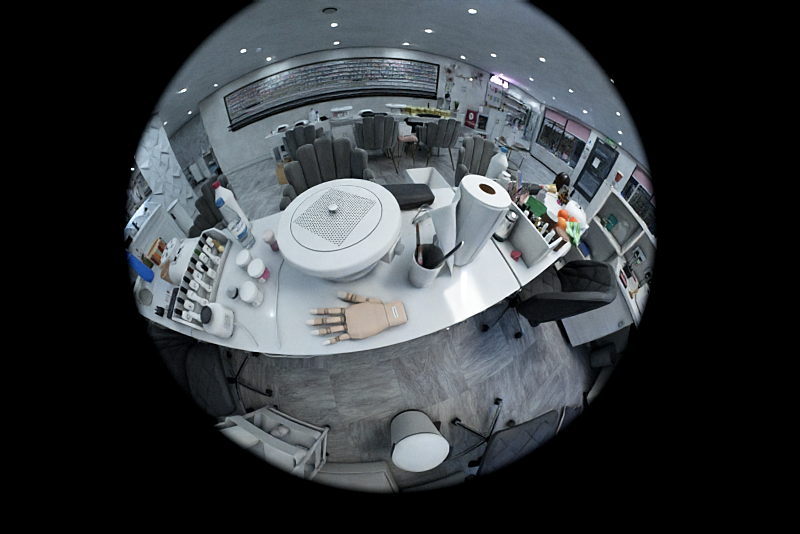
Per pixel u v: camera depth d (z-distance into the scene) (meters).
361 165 1.005
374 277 0.406
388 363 0.776
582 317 0.515
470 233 0.339
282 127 2.003
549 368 0.522
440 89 2.850
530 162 3.611
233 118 1.902
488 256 0.450
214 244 0.362
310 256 0.276
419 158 2.689
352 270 0.274
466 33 0.889
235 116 1.898
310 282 0.385
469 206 0.309
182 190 1.181
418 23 0.878
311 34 0.923
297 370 0.665
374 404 0.571
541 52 0.526
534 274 0.392
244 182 2.318
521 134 3.684
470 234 0.340
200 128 1.955
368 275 0.410
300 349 0.262
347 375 0.701
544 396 0.363
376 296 0.371
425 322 0.327
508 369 0.641
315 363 0.727
